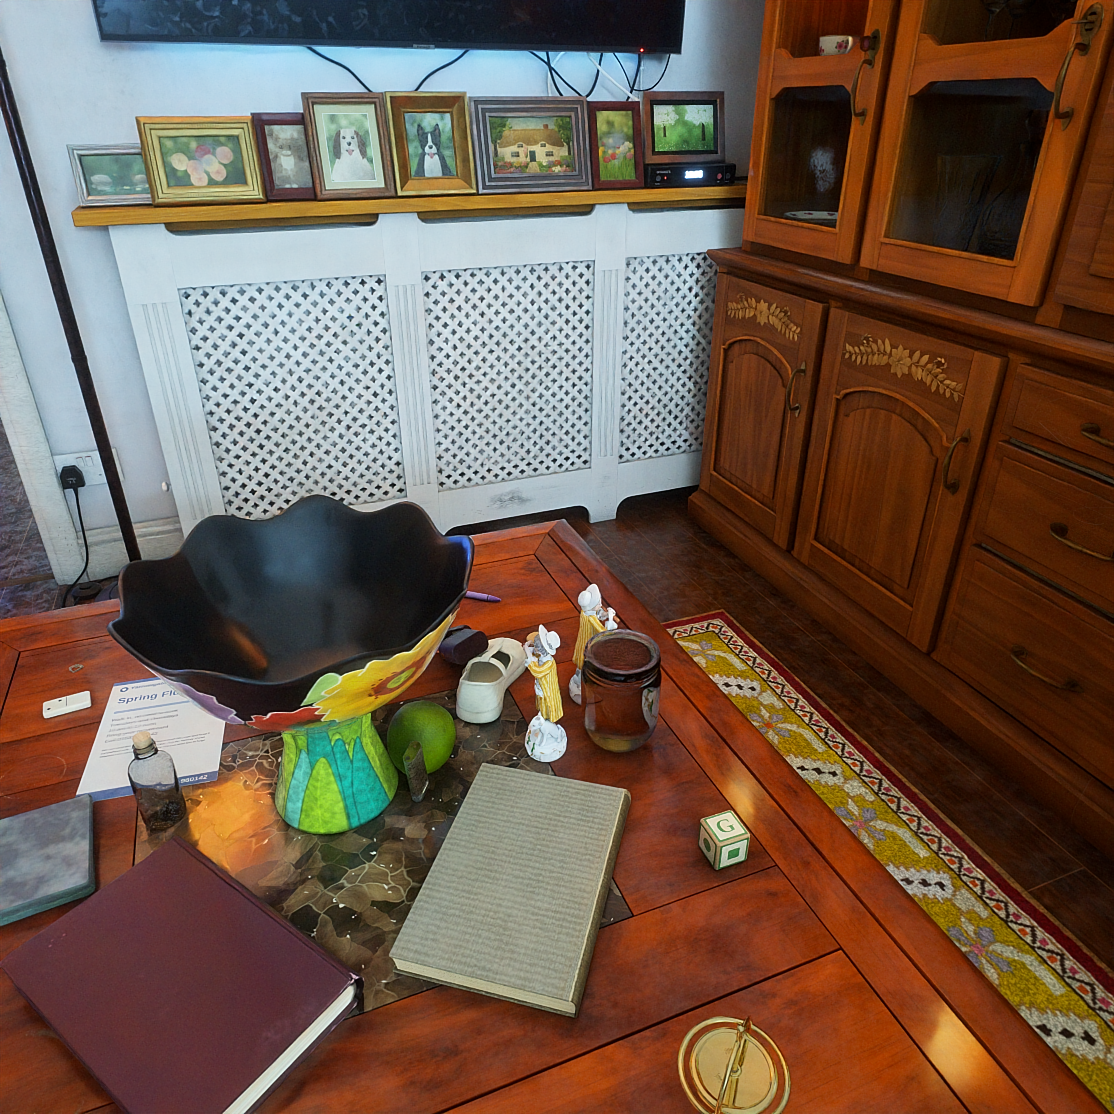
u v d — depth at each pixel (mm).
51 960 632
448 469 2186
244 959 633
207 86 1779
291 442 2082
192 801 818
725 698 965
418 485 2163
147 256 1707
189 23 1652
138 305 1741
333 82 1862
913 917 698
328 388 1975
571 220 2004
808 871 741
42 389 1917
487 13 1837
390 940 681
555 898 693
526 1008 629
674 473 2454
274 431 2054
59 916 701
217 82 1783
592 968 658
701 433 2539
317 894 721
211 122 1668
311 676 591
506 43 1881
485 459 2213
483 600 1151
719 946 675
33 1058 596
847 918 698
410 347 1997
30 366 1887
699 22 2101
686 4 2070
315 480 2148
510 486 2267
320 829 777
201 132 1671
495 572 1221
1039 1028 1080
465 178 1875
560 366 2175
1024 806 1435
